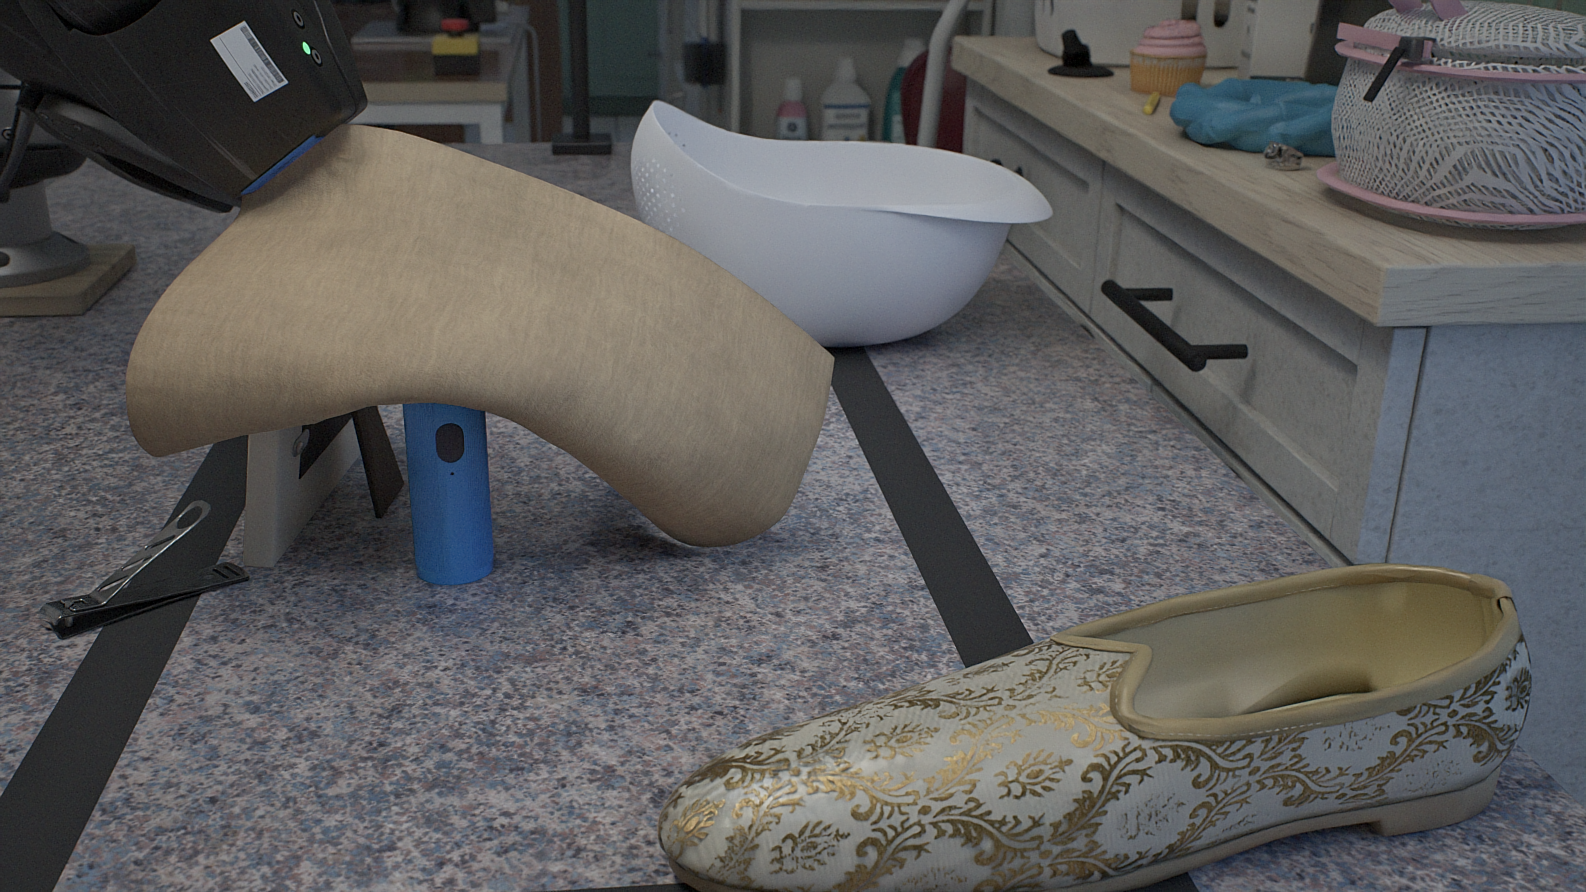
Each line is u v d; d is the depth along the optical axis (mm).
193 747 523
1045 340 976
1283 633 534
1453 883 466
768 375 649
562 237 608
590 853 472
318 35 594
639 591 638
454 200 600
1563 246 772
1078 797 443
